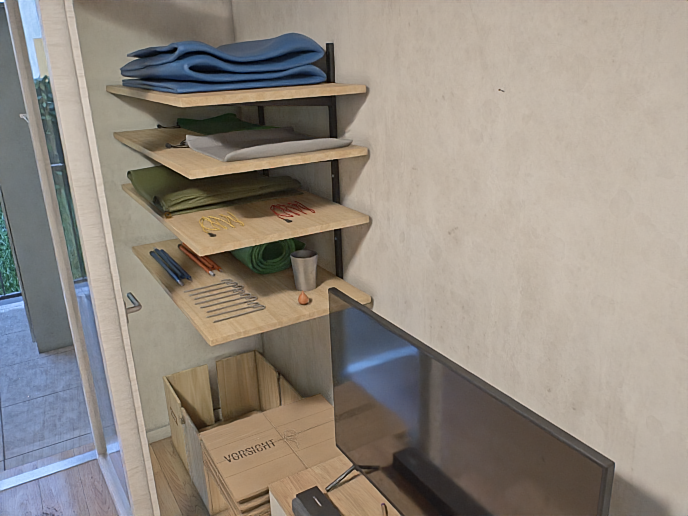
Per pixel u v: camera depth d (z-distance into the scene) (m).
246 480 1.932
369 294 1.974
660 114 0.999
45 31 1.415
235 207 2.002
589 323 1.213
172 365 2.805
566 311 1.259
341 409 1.856
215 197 1.998
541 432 1.105
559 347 1.296
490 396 1.213
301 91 1.621
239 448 2.090
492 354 1.494
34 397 3.263
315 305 1.877
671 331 1.059
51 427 2.992
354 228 1.974
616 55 1.047
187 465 2.608
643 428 1.150
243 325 1.758
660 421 1.114
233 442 2.124
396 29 1.572
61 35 1.435
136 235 2.560
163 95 1.599
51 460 2.742
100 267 1.626
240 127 2.332
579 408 1.281
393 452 1.617
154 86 1.857
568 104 1.154
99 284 1.636
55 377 3.461
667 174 1.009
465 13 1.344
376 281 1.918
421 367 1.414
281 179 2.154
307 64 1.784
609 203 1.118
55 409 3.144
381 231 1.832
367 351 1.633
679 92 0.965
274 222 1.809
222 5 2.491
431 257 1.636
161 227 2.606
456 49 1.392
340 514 1.748
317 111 2.037
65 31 1.438
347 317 1.697
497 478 1.246
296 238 2.398
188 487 2.538
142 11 2.342
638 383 1.140
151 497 1.876
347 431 1.849
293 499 1.738
